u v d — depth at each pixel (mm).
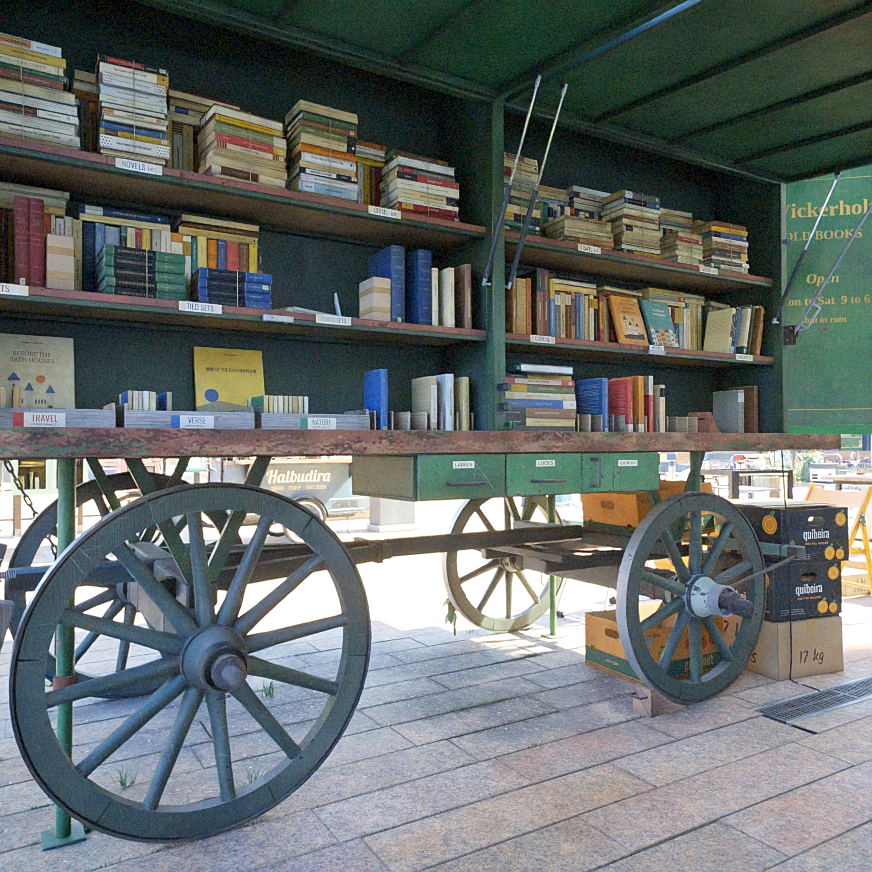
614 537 3353
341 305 2478
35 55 1784
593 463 2418
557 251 2605
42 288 1755
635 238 2833
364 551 2820
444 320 2382
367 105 2543
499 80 2290
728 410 3208
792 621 3294
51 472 8847
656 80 2240
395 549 2989
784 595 3279
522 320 2553
